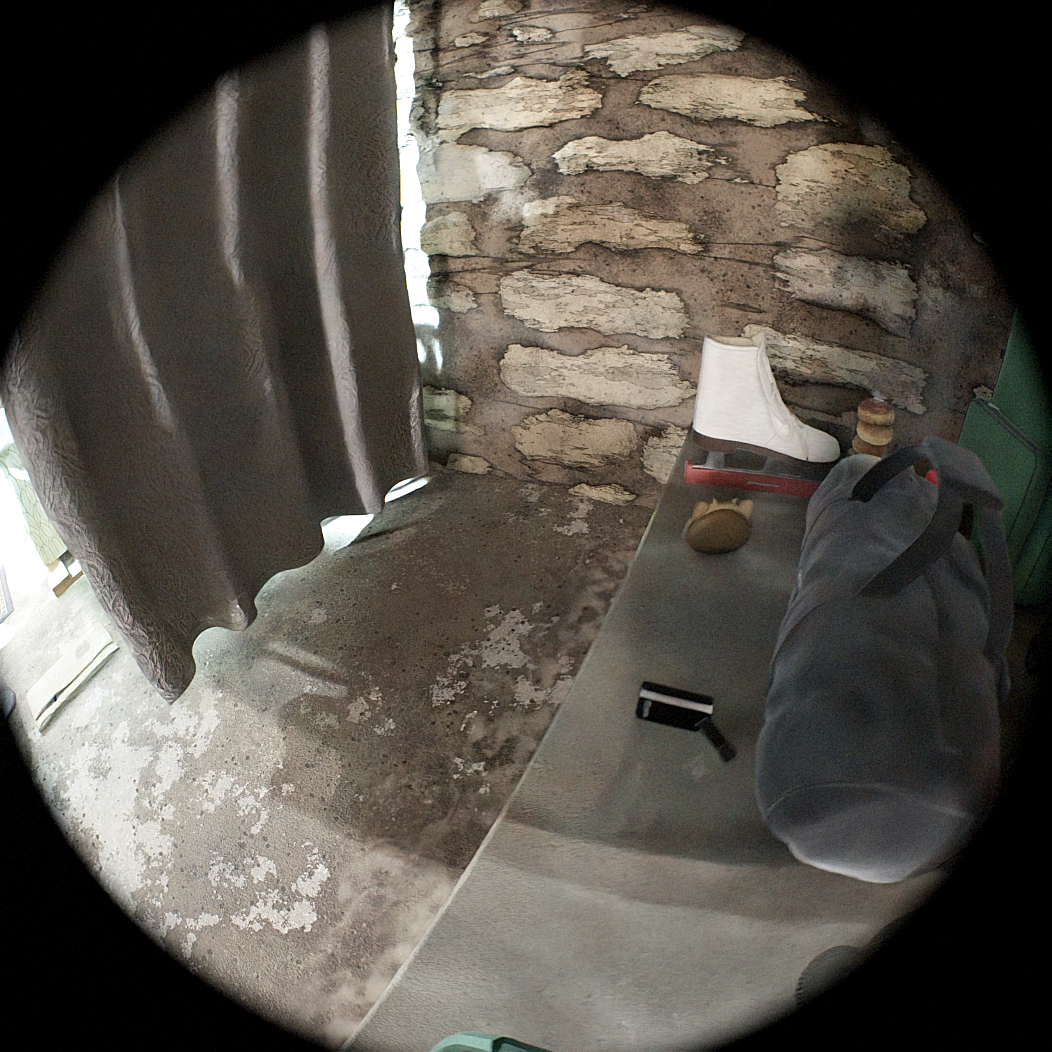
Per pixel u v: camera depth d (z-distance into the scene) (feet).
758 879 0.988
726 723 1.450
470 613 3.281
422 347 4.319
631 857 1.115
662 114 2.284
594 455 4.119
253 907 1.564
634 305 3.245
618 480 4.232
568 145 2.712
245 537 2.842
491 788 2.238
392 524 4.185
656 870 1.071
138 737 2.283
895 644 0.874
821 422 3.049
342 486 3.549
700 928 0.902
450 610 3.310
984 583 1.059
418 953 0.889
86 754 2.064
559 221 3.070
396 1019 0.711
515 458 4.599
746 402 2.282
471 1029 0.703
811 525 1.594
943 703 0.734
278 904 1.609
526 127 2.694
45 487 1.322
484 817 2.102
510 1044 0.424
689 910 0.954
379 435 3.709
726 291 2.878
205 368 2.241
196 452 2.286
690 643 1.755
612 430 3.894
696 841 1.128
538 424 4.185
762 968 0.755
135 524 2.066
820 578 1.248
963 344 2.139
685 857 1.091
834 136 1.830
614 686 1.623
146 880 1.502
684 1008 0.708
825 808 0.768
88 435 1.653
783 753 0.918
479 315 3.913
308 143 2.010
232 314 2.122
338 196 2.478
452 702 2.691
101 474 1.781
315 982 1.296
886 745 0.714
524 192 3.080
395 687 2.780
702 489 2.646
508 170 2.976
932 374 2.414
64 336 1.348
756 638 1.741
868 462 1.615
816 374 2.874
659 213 2.789
